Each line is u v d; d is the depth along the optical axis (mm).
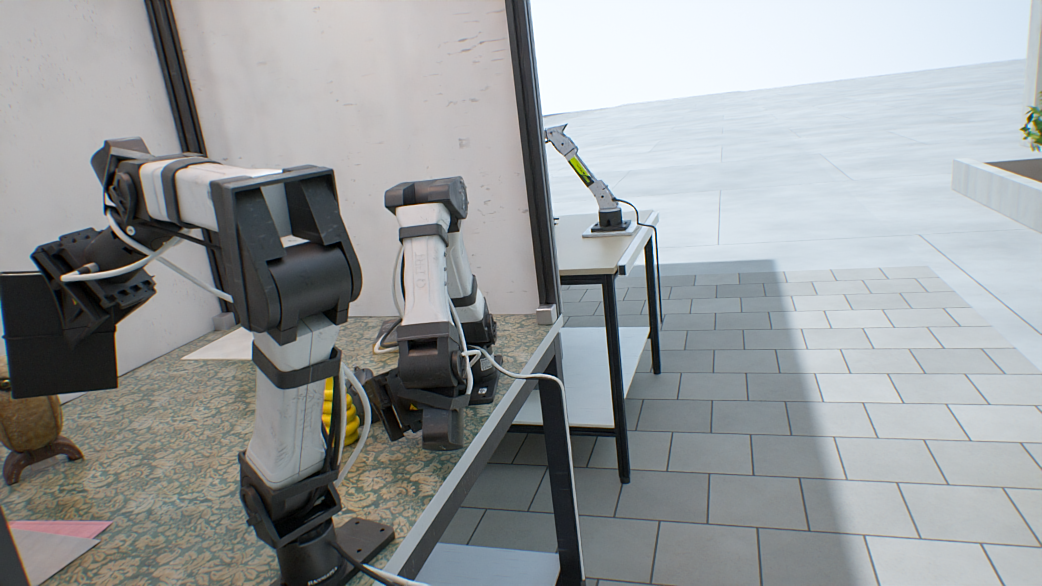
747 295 4329
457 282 1065
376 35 1487
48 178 1346
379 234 1630
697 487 2356
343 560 736
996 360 3027
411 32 1464
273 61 1576
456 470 943
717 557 2001
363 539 783
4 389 1021
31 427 1042
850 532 2038
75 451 1098
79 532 886
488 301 1600
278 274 534
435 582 1681
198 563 794
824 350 3355
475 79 1453
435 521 896
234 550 810
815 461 2425
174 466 1040
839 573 1880
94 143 1450
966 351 3153
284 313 541
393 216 1605
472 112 1476
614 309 2247
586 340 3217
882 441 2499
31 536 889
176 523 883
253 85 1612
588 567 2026
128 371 1556
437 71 1469
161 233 743
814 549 1985
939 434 2500
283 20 1543
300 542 693
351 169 1598
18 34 1300
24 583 373
